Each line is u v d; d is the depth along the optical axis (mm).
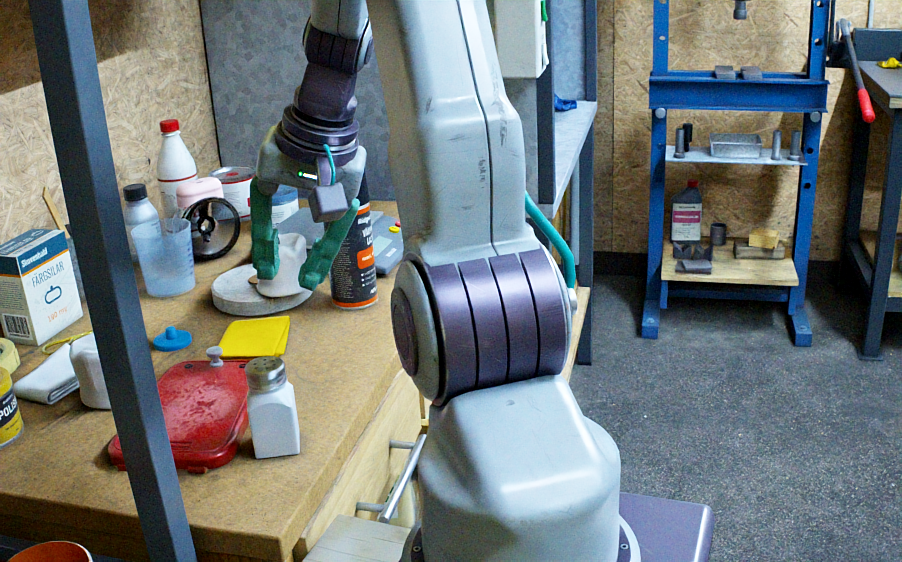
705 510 513
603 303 3329
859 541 2008
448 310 411
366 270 1205
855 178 3126
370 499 1040
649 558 477
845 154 3174
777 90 2820
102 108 629
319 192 677
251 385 870
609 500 404
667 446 2440
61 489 851
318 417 964
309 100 705
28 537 974
